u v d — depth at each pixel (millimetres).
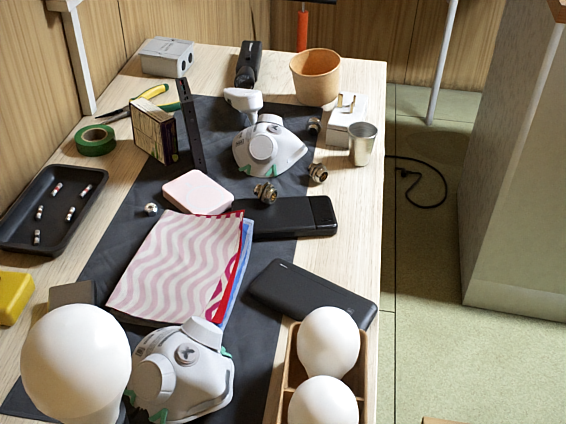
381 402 1538
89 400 304
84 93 940
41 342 299
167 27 1339
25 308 649
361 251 738
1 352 604
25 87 791
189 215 754
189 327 566
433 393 1564
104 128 904
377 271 712
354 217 789
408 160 2407
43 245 722
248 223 725
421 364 1634
